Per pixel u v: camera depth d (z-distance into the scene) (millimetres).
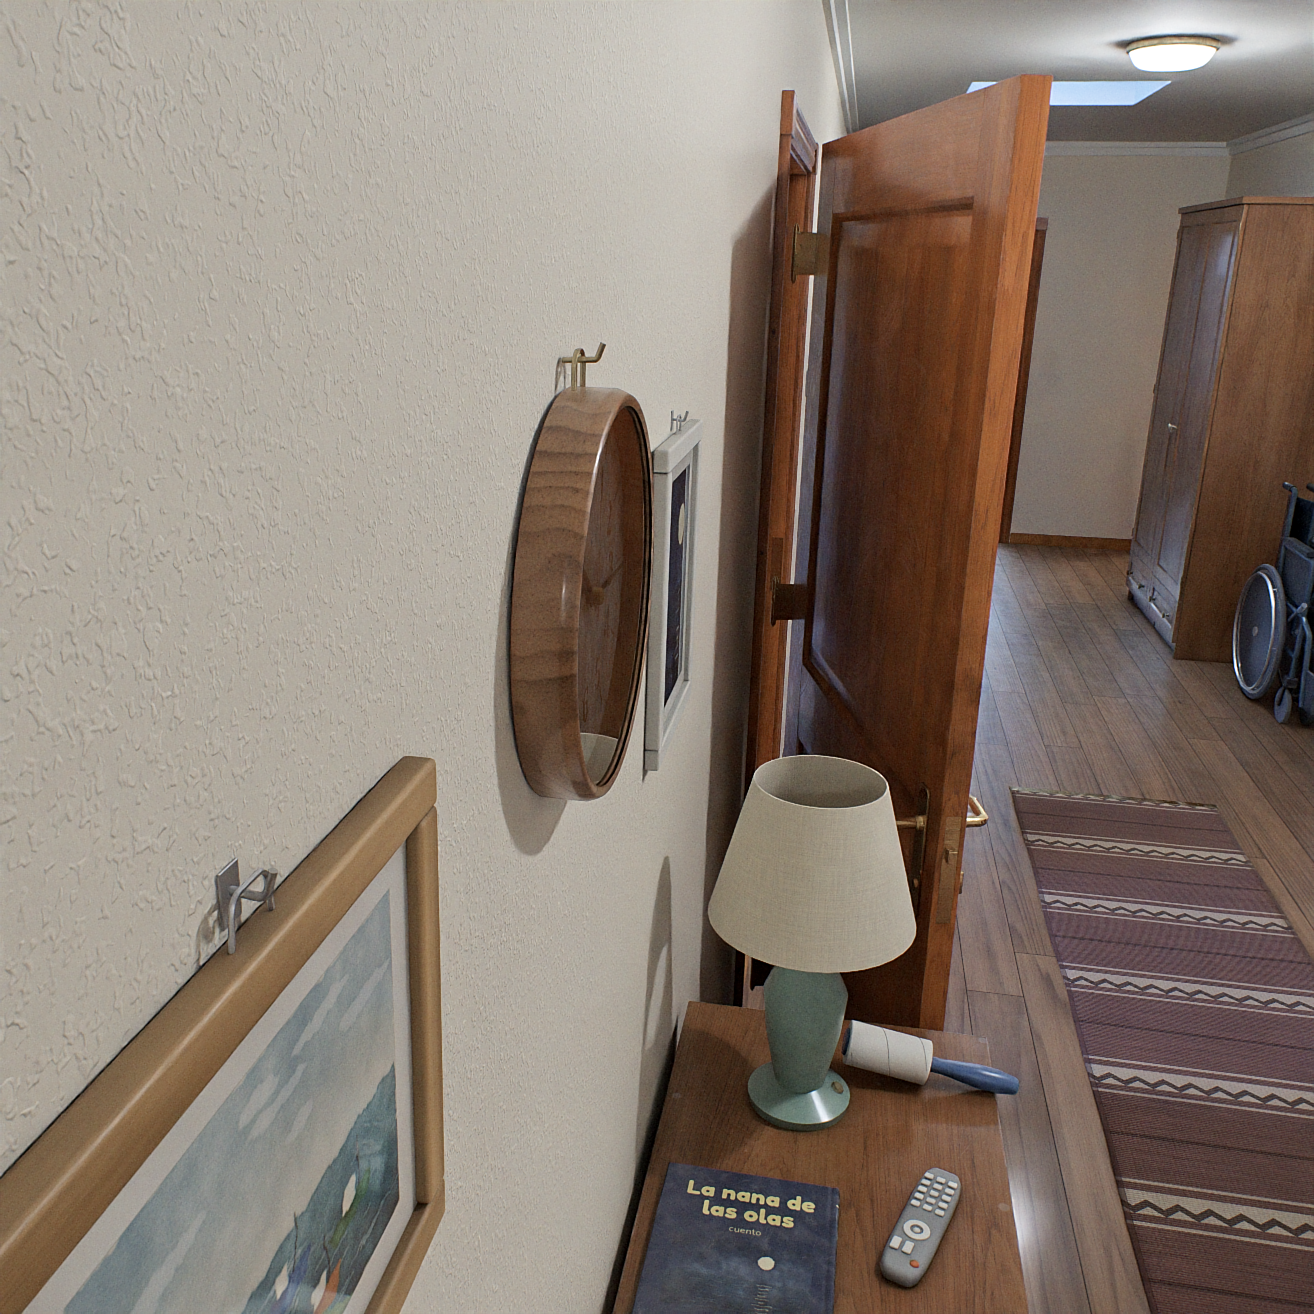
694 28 1202
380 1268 538
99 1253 319
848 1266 1265
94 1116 310
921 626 1839
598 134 828
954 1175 1372
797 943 1327
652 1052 1474
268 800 416
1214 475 5797
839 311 2271
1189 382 6113
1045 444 8310
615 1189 1262
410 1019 550
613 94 865
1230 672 5903
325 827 465
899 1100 1516
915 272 1849
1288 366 5609
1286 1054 3026
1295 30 4048
